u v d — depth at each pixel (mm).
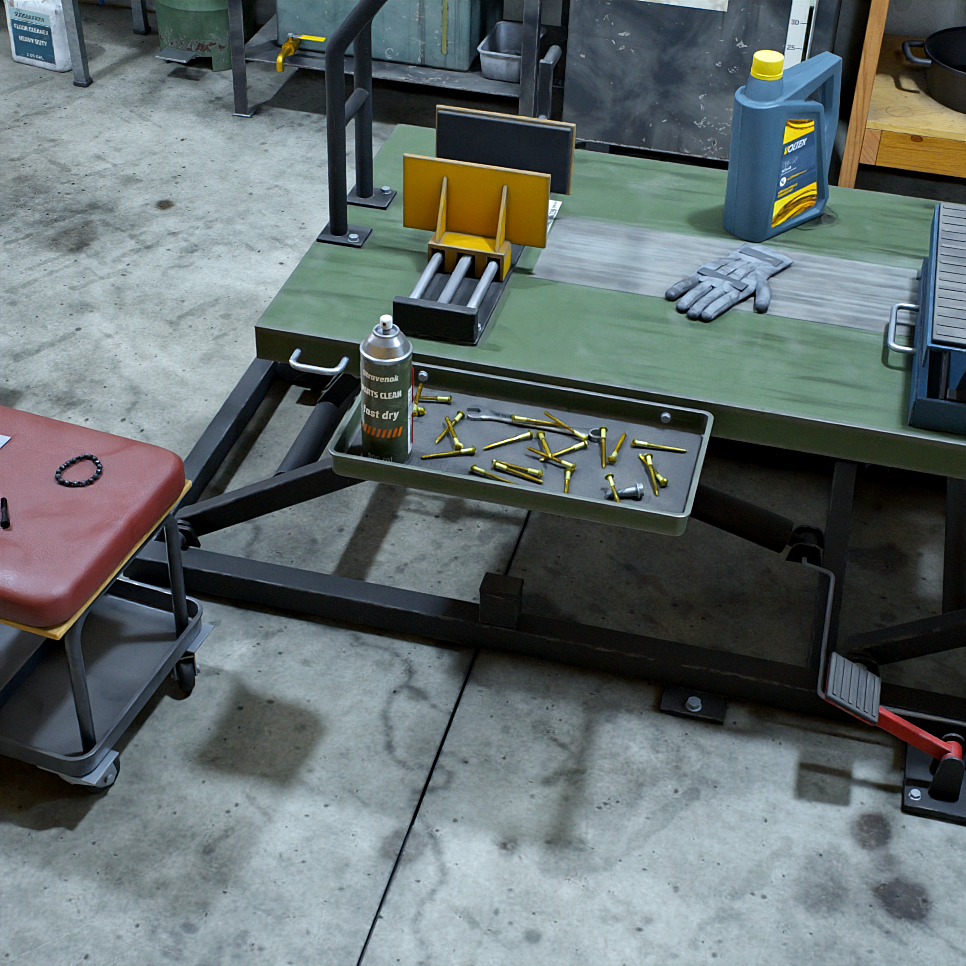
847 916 2153
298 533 2752
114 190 3725
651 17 3638
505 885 2172
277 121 4054
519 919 2128
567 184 2482
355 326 2257
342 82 2307
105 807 2254
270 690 2449
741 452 2950
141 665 2356
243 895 2142
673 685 2470
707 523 2671
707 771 2351
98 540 2082
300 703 2430
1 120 3998
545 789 2312
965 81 3662
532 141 2448
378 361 1968
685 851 2231
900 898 2180
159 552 2603
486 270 2322
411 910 2133
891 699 2397
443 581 2667
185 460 2803
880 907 2167
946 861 2234
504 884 2173
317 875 2173
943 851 2248
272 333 2249
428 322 2222
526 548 2744
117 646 2386
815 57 2439
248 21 4283
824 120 2455
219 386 3099
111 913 2111
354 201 2542
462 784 2313
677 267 2424
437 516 2804
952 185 3911
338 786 2301
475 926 2117
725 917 2144
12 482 2169
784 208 2497
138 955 2061
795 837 2258
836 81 2452
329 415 2688
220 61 4272
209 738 2366
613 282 2381
